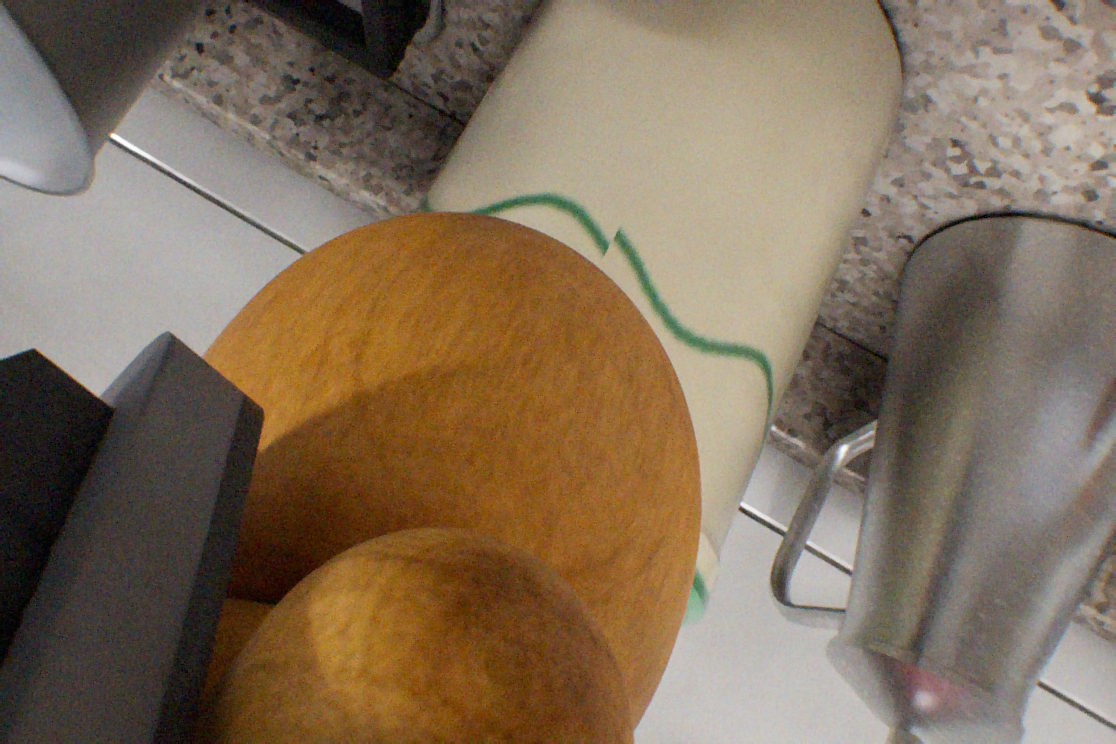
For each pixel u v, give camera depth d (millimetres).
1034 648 277
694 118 237
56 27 219
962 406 294
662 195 229
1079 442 281
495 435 70
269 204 431
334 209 432
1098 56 248
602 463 74
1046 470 280
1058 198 294
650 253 225
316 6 364
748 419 240
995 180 301
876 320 394
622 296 89
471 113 422
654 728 377
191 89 426
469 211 237
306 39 438
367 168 421
